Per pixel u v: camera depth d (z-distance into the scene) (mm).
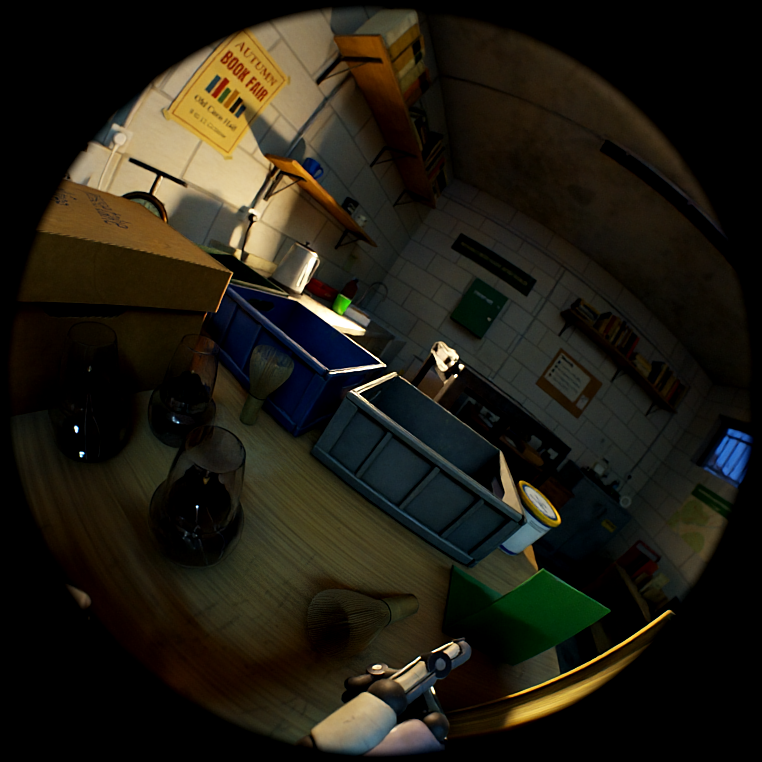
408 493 330
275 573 183
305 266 1009
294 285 1024
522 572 359
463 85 1021
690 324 1364
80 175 254
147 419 223
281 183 970
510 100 956
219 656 99
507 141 1326
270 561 191
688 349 1605
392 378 519
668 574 1039
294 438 371
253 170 812
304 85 649
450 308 2443
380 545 282
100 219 152
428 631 196
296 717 84
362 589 214
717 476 1143
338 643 152
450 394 880
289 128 775
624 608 1186
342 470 345
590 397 2067
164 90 342
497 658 184
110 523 122
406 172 1476
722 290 840
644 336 1800
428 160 1319
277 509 247
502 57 686
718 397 1392
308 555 219
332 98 766
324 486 322
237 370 394
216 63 377
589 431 2106
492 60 735
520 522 284
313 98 726
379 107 897
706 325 1184
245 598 148
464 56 789
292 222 1198
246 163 764
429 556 304
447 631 199
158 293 196
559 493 1726
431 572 278
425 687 67
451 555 315
